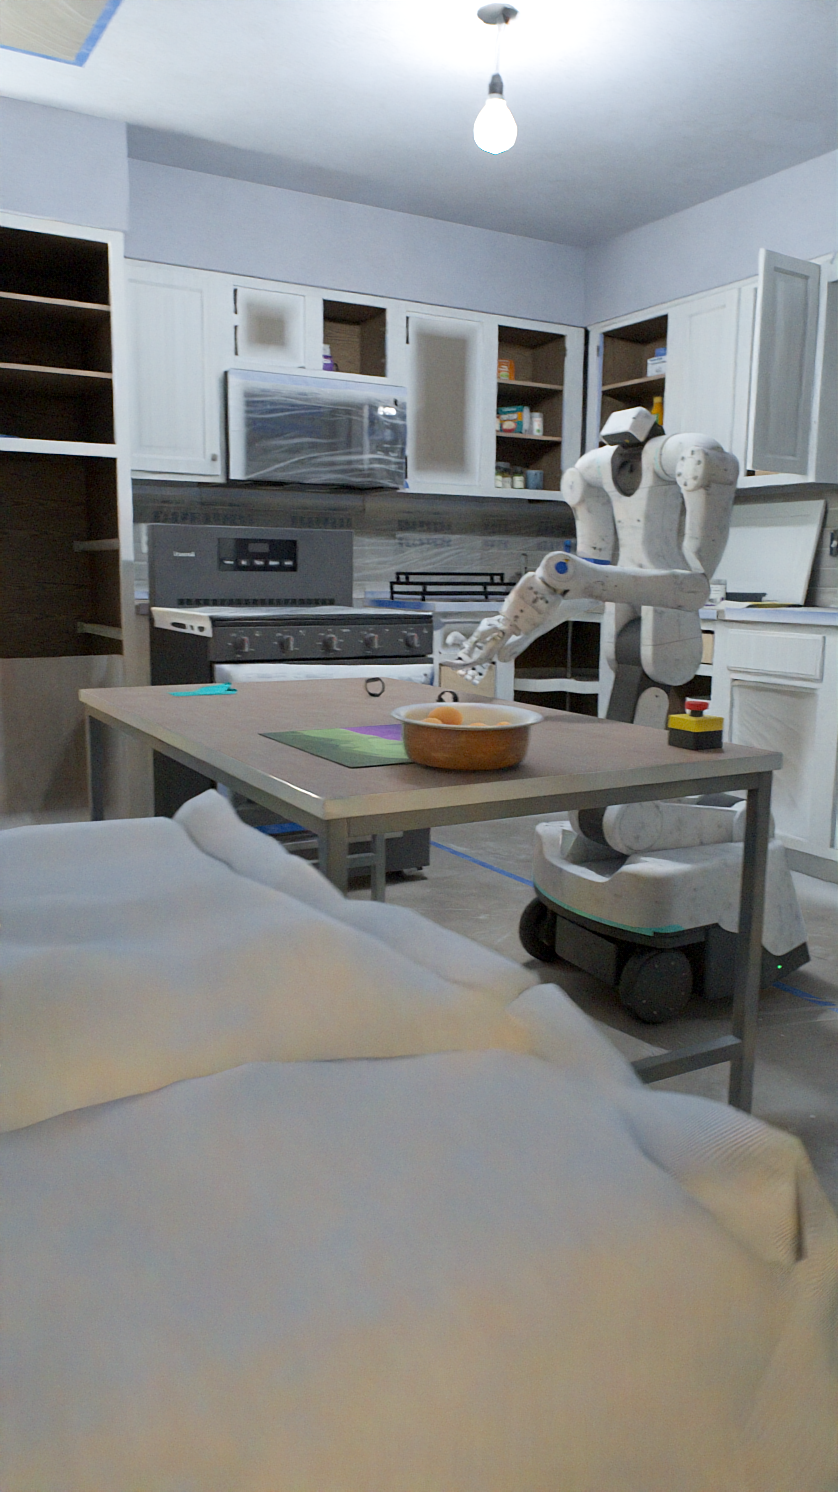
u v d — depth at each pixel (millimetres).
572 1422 418
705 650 4046
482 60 3096
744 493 4613
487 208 4350
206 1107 520
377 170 3951
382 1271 432
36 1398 364
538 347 5161
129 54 3081
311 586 3936
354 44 3010
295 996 607
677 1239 462
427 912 3333
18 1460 344
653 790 1736
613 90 3279
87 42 3005
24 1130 498
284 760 1731
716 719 1885
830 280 3804
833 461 3961
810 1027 2511
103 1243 435
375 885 3196
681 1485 479
